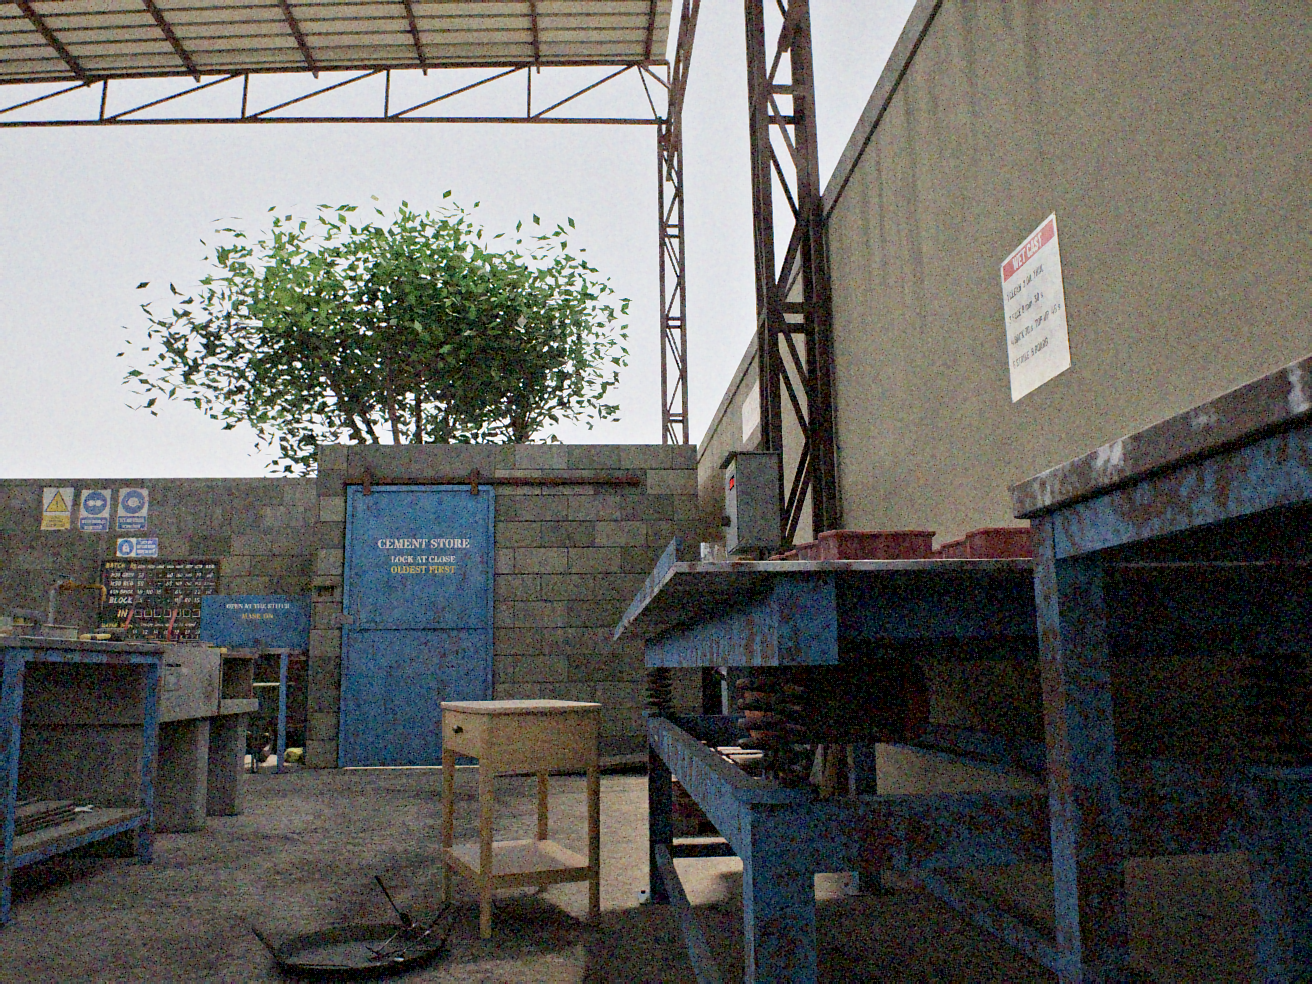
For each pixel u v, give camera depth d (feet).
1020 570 3.217
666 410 32.915
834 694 6.532
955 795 3.657
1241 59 4.898
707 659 4.992
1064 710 2.491
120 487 31.183
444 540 23.941
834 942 7.801
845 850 3.555
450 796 9.815
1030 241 7.416
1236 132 4.962
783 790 3.521
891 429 10.980
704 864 11.345
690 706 23.745
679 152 34.584
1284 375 1.628
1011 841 3.600
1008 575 3.398
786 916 3.495
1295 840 3.664
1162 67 5.615
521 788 18.856
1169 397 5.626
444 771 9.851
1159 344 5.722
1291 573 3.579
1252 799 3.687
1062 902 2.485
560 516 24.327
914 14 9.812
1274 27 4.635
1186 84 5.385
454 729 9.213
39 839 9.270
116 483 31.196
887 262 11.075
